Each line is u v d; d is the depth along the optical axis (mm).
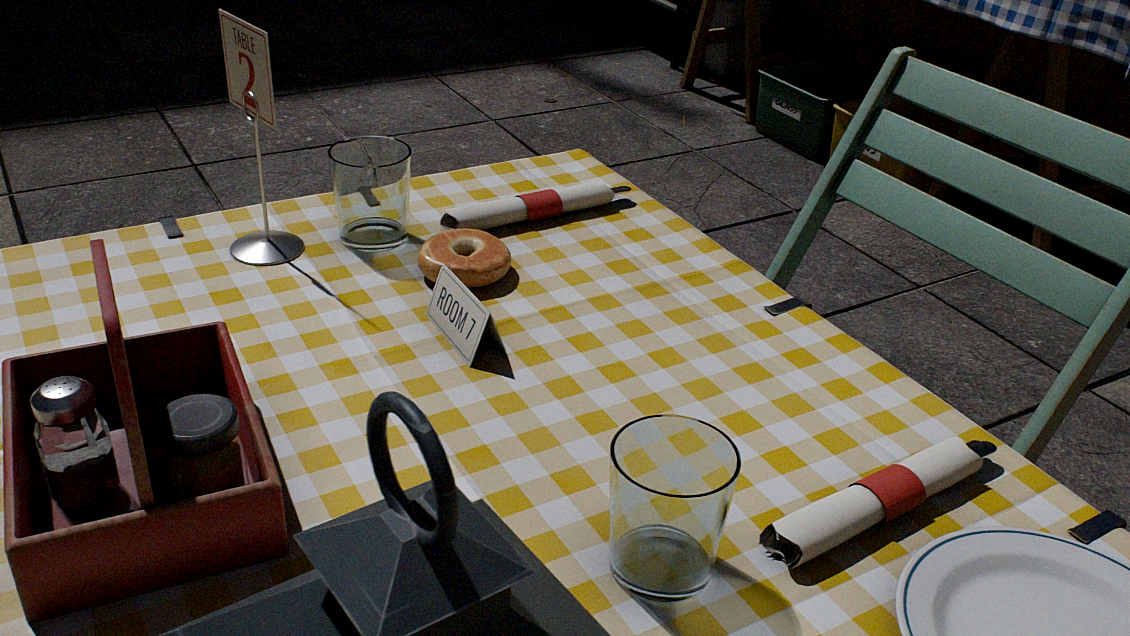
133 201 2727
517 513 698
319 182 2888
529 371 842
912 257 2687
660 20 4479
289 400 792
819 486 738
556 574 652
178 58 3720
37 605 592
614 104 3553
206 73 3600
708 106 3584
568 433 775
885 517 699
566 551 670
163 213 2677
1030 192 1180
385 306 917
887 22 3715
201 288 926
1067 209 1146
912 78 1321
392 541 299
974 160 1237
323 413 780
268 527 635
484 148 3161
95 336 853
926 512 721
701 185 3007
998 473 761
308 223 1046
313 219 1054
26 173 2838
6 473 618
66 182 2803
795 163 3187
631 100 3595
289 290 931
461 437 765
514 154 3133
